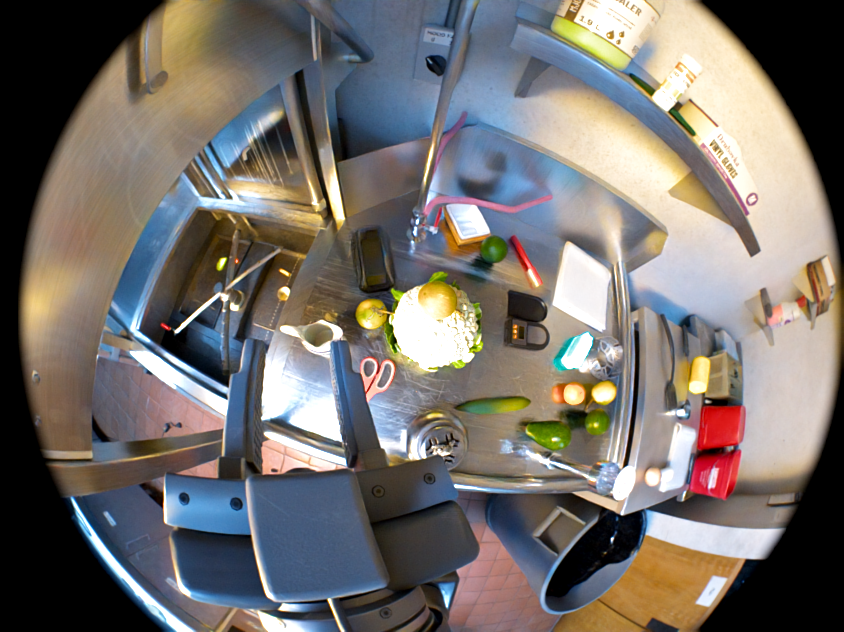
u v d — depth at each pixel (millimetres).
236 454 68
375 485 74
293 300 532
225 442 69
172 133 90
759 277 389
